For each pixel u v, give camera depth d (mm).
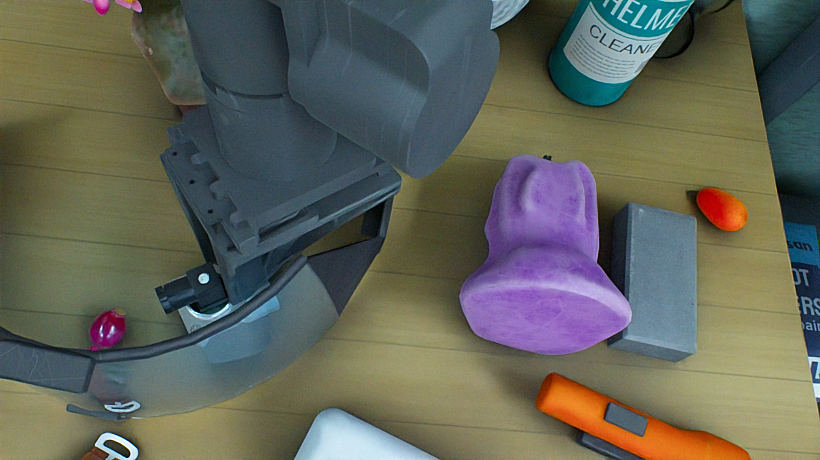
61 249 415
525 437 413
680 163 511
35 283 404
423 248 452
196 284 361
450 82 215
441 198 468
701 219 494
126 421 382
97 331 381
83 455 361
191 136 325
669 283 441
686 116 529
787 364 459
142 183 439
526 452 410
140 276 416
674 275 443
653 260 445
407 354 422
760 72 775
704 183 507
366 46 208
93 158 441
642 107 526
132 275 415
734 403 442
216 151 319
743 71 557
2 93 449
